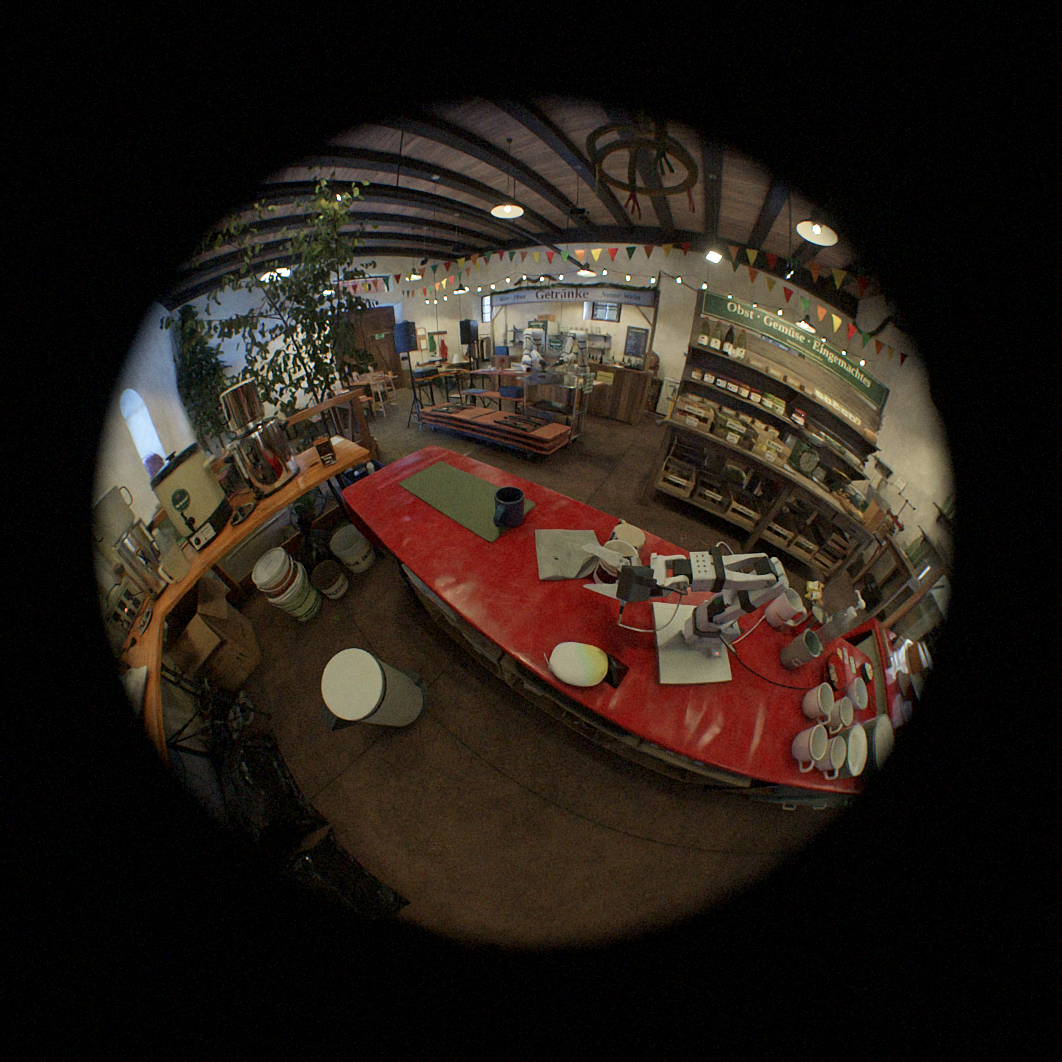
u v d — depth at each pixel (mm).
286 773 381
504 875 264
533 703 898
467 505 729
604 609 474
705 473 1852
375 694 553
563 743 757
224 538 585
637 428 3637
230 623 682
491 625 448
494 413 2819
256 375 892
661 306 3462
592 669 350
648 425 3842
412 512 708
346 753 602
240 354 1996
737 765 184
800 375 945
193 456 401
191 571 410
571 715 813
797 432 1194
